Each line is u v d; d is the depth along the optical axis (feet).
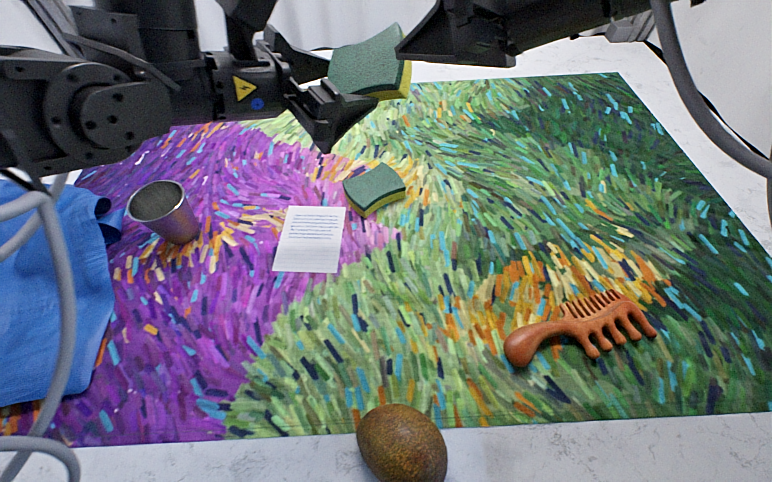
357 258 1.639
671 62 0.609
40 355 1.350
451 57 0.828
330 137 0.957
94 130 0.652
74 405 1.301
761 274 1.526
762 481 1.109
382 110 2.302
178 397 1.306
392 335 1.419
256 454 1.195
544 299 1.490
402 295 1.521
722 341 1.364
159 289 1.575
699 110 0.605
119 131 0.696
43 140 0.623
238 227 1.769
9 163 0.583
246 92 0.931
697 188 1.825
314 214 1.800
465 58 0.798
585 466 1.146
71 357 0.693
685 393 1.261
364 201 1.727
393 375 1.328
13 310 1.519
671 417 1.221
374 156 2.045
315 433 1.223
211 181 1.966
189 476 1.164
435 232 1.712
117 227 1.689
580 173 1.914
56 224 0.638
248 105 0.956
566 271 1.565
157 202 1.658
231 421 1.254
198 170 2.022
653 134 2.082
